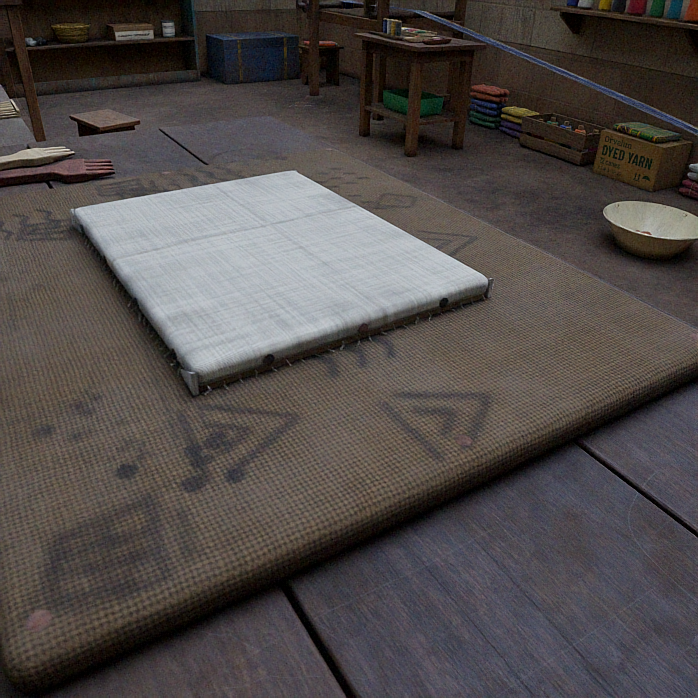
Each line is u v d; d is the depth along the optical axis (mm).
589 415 311
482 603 239
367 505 253
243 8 5256
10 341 346
